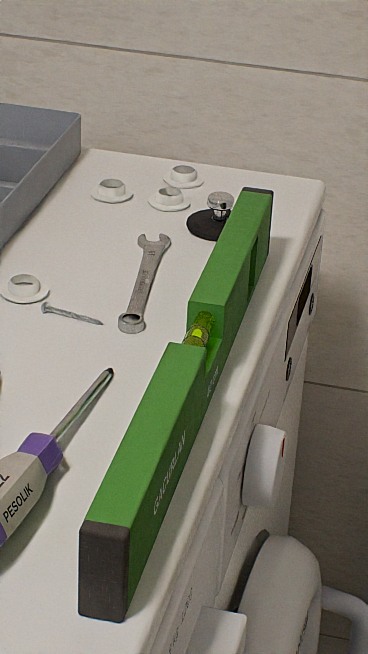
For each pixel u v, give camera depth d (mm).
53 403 802
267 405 934
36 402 802
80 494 727
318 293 1271
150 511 669
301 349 1097
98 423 786
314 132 1199
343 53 1161
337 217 1231
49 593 658
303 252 1020
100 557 625
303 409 1332
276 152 1216
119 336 873
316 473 1363
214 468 761
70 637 633
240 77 1192
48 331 874
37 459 714
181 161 1124
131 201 1052
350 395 1313
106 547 622
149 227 1014
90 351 855
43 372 831
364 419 1321
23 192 994
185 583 714
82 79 1228
